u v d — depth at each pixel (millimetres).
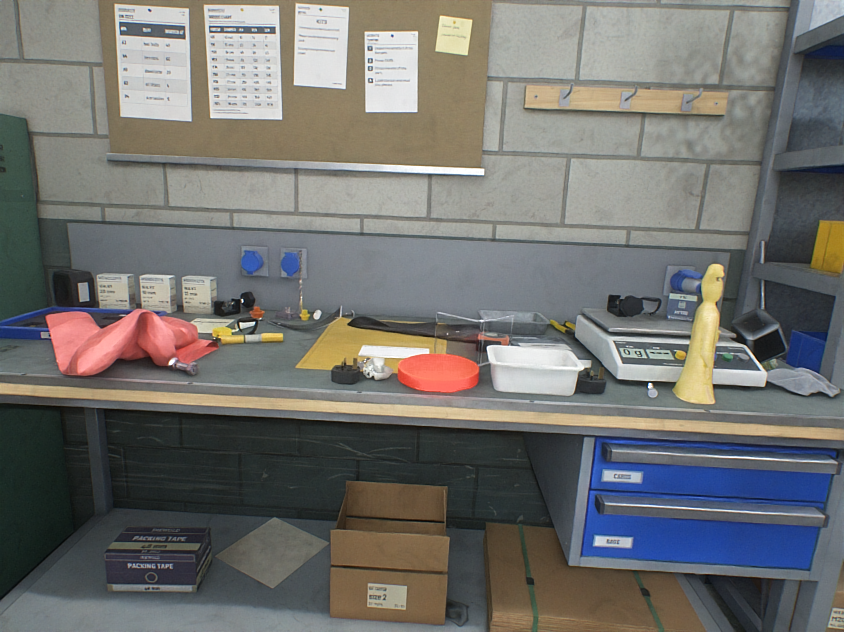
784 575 1049
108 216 1611
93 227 1600
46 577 1465
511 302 1602
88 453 1792
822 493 1007
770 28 1430
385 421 1014
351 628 1336
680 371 1062
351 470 1769
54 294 1522
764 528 1028
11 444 1555
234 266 1610
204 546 1478
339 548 1315
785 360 1556
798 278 1338
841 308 1183
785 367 1248
